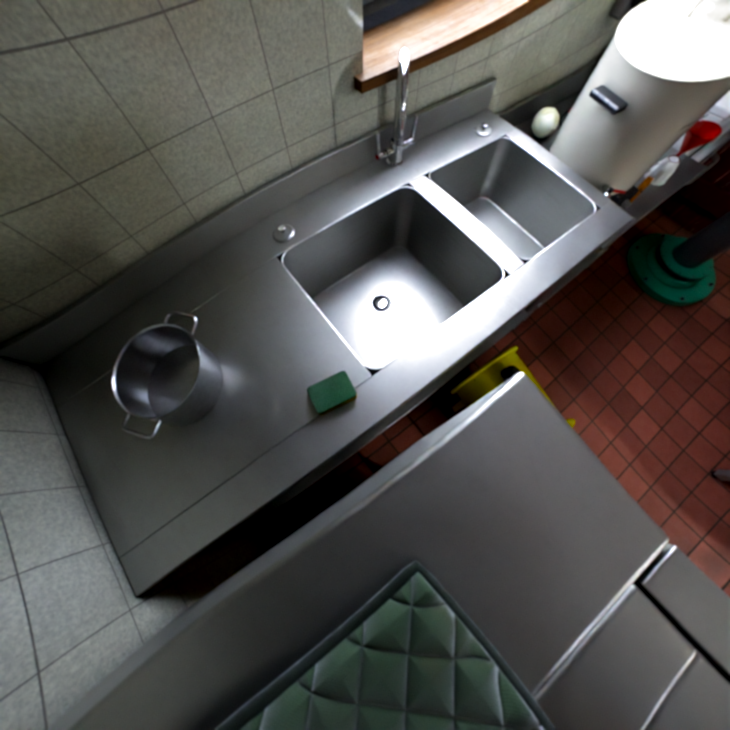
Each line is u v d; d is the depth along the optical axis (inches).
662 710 6.30
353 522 7.54
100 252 26.64
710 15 30.97
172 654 6.57
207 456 27.70
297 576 7.12
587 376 65.66
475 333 31.25
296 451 27.90
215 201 30.63
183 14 18.90
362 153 36.62
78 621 19.84
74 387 29.73
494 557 7.22
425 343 30.94
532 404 8.40
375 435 54.63
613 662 6.49
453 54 32.95
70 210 22.76
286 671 6.05
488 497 7.68
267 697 5.80
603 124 35.19
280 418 28.80
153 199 26.22
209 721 6.22
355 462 60.80
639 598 6.86
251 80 23.58
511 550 7.26
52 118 18.89
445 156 39.22
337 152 34.28
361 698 5.49
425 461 7.98
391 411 29.01
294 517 57.60
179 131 23.31
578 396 64.30
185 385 29.57
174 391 29.38
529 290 32.79
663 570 7.17
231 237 34.91
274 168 31.91
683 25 30.93
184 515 26.04
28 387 27.85
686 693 6.39
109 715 6.30
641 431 61.72
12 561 19.01
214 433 28.36
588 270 74.20
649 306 71.11
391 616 6.05
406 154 39.30
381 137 36.17
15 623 17.66
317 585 7.06
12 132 18.53
